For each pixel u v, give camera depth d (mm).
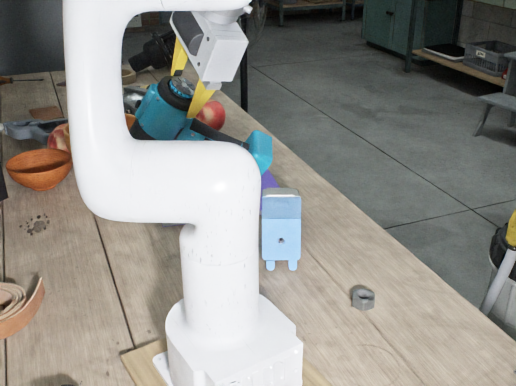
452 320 774
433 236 2624
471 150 3516
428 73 5062
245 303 596
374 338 743
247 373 580
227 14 771
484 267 2403
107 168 528
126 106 1279
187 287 594
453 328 760
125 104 1278
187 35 794
